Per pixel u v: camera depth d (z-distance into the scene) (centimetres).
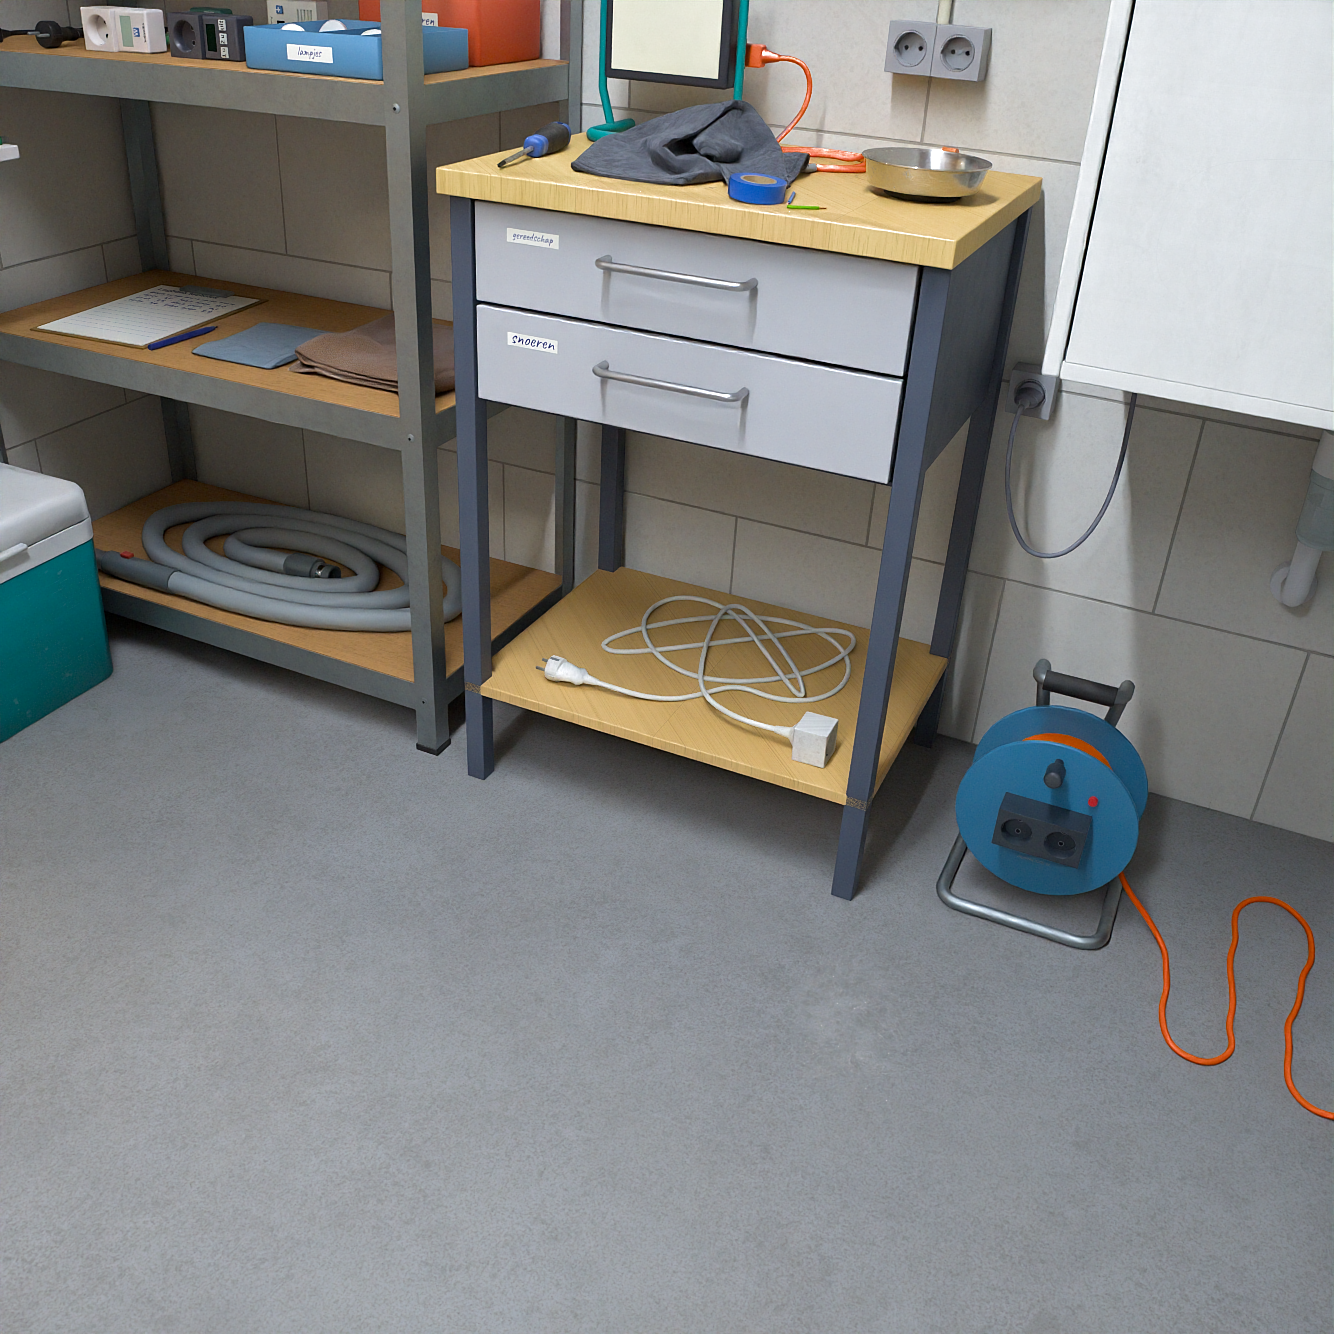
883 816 191.6
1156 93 108.3
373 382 182.5
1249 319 113.3
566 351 155.0
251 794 188.5
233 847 177.9
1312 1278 127.0
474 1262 125.1
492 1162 135.4
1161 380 118.9
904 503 145.3
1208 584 181.5
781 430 147.7
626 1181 134.2
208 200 225.9
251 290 225.3
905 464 143.1
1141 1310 123.5
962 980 162.5
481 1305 121.1
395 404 177.5
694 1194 133.2
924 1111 144.1
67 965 156.6
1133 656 191.2
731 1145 138.9
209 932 163.1
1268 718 186.5
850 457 145.5
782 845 184.5
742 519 209.3
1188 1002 160.7
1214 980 164.3
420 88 152.7
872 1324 121.3
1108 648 192.4
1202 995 161.9
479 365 161.2
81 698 208.2
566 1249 126.9
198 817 183.2
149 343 195.8
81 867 172.4
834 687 189.9
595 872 177.3
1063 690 162.3
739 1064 148.9
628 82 184.5
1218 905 177.3
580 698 183.9
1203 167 109.4
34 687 199.2
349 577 215.7
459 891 172.5
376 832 182.4
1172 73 107.1
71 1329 116.3
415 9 147.8
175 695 210.4
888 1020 156.0
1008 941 169.2
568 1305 121.6
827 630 202.3
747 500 207.3
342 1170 133.5
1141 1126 143.4
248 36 158.9
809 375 143.2
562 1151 137.1
